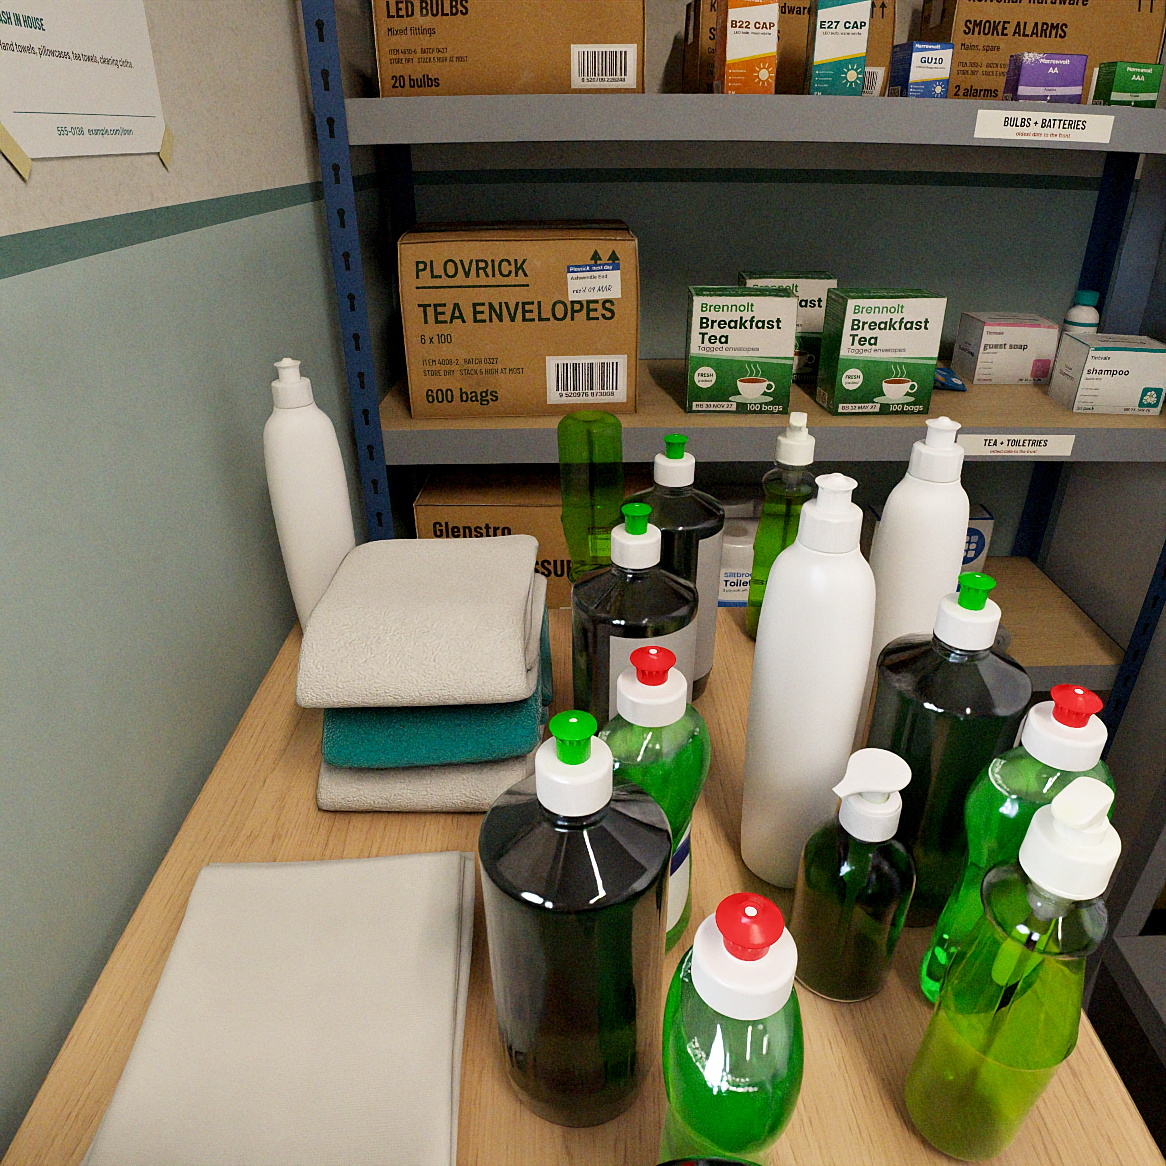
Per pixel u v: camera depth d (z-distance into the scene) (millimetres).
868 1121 414
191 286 672
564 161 1322
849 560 440
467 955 491
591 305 1098
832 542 435
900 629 566
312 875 543
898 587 553
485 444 1119
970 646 444
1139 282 1409
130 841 571
